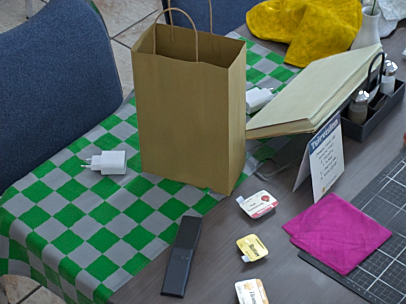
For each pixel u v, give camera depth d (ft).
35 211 4.753
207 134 4.583
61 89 5.953
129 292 4.310
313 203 4.752
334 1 6.170
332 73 5.172
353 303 4.224
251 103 5.297
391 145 5.100
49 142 6.006
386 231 4.533
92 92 6.169
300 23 5.845
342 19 5.953
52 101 5.925
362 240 4.501
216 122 4.505
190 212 4.719
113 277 4.382
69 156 5.085
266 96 5.344
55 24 5.763
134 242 4.561
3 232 4.721
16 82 5.660
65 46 5.874
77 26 5.902
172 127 4.641
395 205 4.714
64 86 5.965
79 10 5.888
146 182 4.907
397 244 4.499
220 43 4.515
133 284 4.348
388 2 6.121
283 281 4.340
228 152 4.603
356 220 4.614
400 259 4.421
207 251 4.504
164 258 4.475
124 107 5.423
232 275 4.377
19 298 7.312
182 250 4.429
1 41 5.511
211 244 4.541
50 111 5.936
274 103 5.258
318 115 4.752
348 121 5.089
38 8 10.793
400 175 4.893
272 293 4.283
